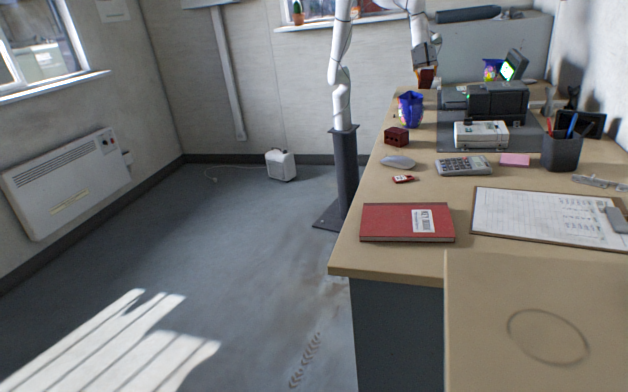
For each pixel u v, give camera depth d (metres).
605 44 1.220
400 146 1.293
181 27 2.903
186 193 2.933
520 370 0.353
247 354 1.490
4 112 2.023
